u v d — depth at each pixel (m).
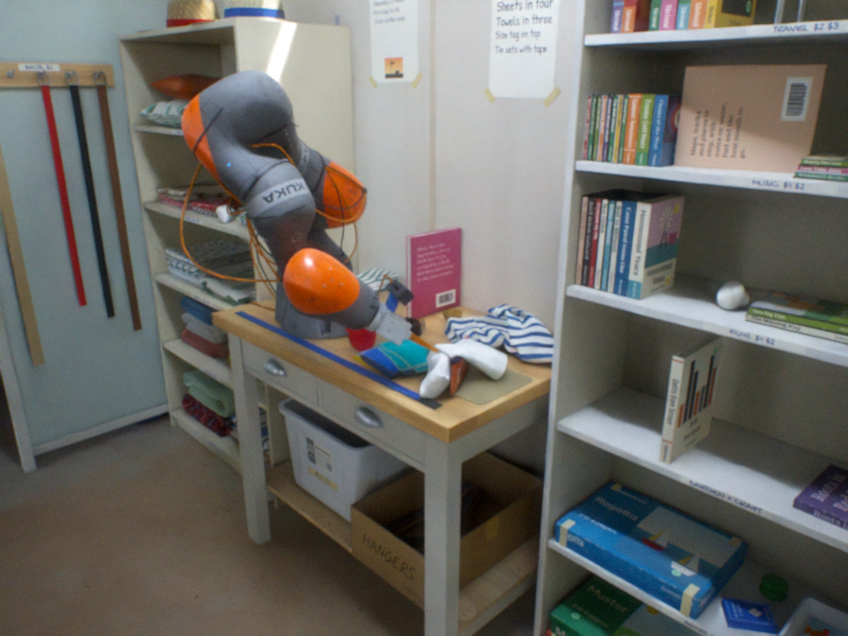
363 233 2.321
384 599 1.964
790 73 1.091
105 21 2.439
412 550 1.604
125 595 1.982
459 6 1.795
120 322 2.737
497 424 1.525
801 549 1.448
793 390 1.384
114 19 2.458
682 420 1.323
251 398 2.032
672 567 1.434
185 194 2.497
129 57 2.479
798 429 1.394
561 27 1.590
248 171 1.322
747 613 1.356
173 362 2.891
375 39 2.056
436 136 1.965
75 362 2.649
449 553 1.469
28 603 1.952
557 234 1.734
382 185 2.190
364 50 2.105
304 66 2.039
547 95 1.658
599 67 1.292
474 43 1.787
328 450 1.932
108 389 2.768
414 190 2.086
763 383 1.425
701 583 1.388
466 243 1.976
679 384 1.273
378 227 2.254
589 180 1.361
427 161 2.015
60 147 2.432
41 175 2.411
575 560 1.552
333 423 2.236
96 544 2.203
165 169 2.670
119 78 2.517
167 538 2.231
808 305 1.189
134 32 2.516
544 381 1.522
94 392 2.730
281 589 2.004
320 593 1.988
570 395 1.514
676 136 1.223
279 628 1.860
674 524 1.573
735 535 1.553
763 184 1.070
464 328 1.738
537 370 1.575
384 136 2.129
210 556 2.145
